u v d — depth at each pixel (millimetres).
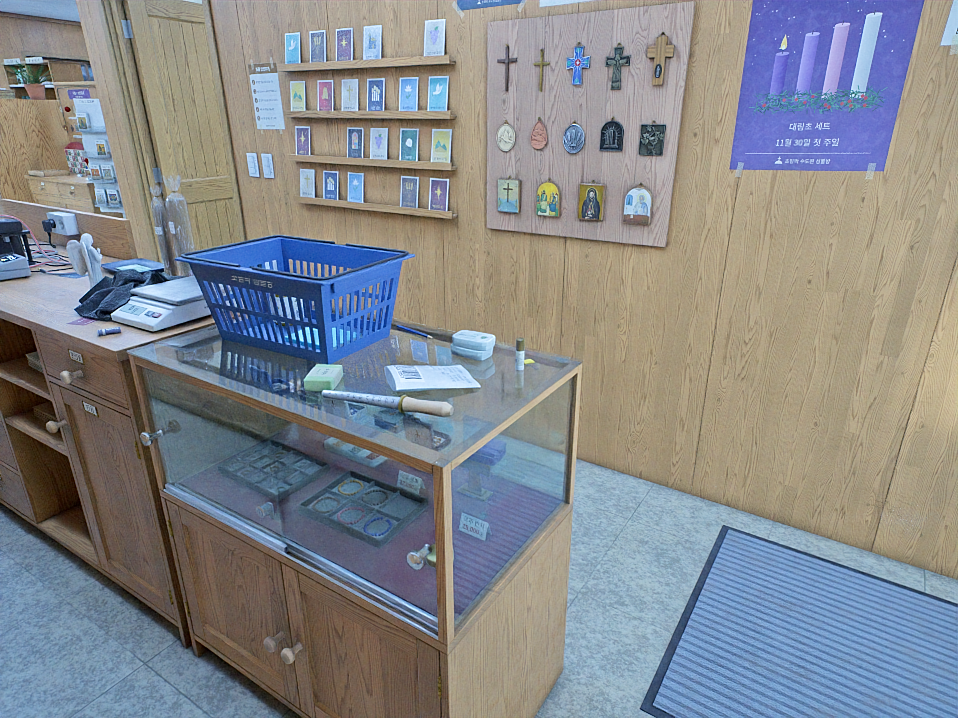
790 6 1801
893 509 2067
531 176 2397
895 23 1689
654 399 2418
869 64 1744
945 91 1677
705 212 2098
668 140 2078
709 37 1936
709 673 1675
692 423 2361
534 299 2581
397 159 2753
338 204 2975
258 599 1451
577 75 2173
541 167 2362
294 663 1431
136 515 1695
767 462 2248
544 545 1382
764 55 1870
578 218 2328
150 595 1794
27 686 1666
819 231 1932
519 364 1293
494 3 2284
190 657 1739
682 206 2133
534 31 2217
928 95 1698
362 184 2903
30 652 1768
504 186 2460
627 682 1656
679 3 1939
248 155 3282
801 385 2101
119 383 1482
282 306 1309
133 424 1507
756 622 1841
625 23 2042
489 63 2350
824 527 2210
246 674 1590
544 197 2378
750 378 2187
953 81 1663
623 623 1843
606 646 1764
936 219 1768
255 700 1611
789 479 2224
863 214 1857
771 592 1955
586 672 1684
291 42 2875
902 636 1802
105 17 3582
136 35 3686
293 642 1400
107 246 2304
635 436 2517
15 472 2117
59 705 1611
